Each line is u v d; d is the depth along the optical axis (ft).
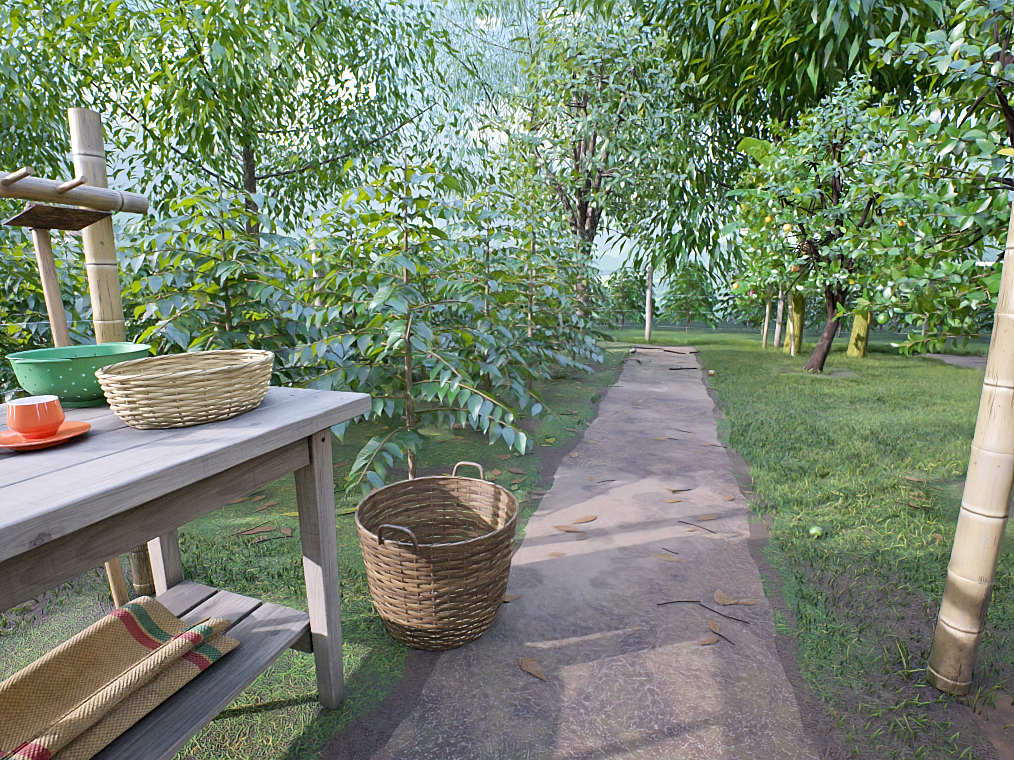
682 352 25.697
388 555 4.290
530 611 5.172
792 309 24.191
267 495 8.049
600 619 5.040
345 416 3.465
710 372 18.727
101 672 3.146
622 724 3.798
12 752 2.418
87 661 3.157
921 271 6.689
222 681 3.266
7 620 4.890
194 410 2.816
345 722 3.816
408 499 5.577
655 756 3.523
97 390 3.240
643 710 3.926
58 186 4.113
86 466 2.209
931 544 6.424
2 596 1.836
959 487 8.270
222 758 3.487
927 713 3.820
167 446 2.500
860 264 17.629
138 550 5.255
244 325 8.552
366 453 6.952
